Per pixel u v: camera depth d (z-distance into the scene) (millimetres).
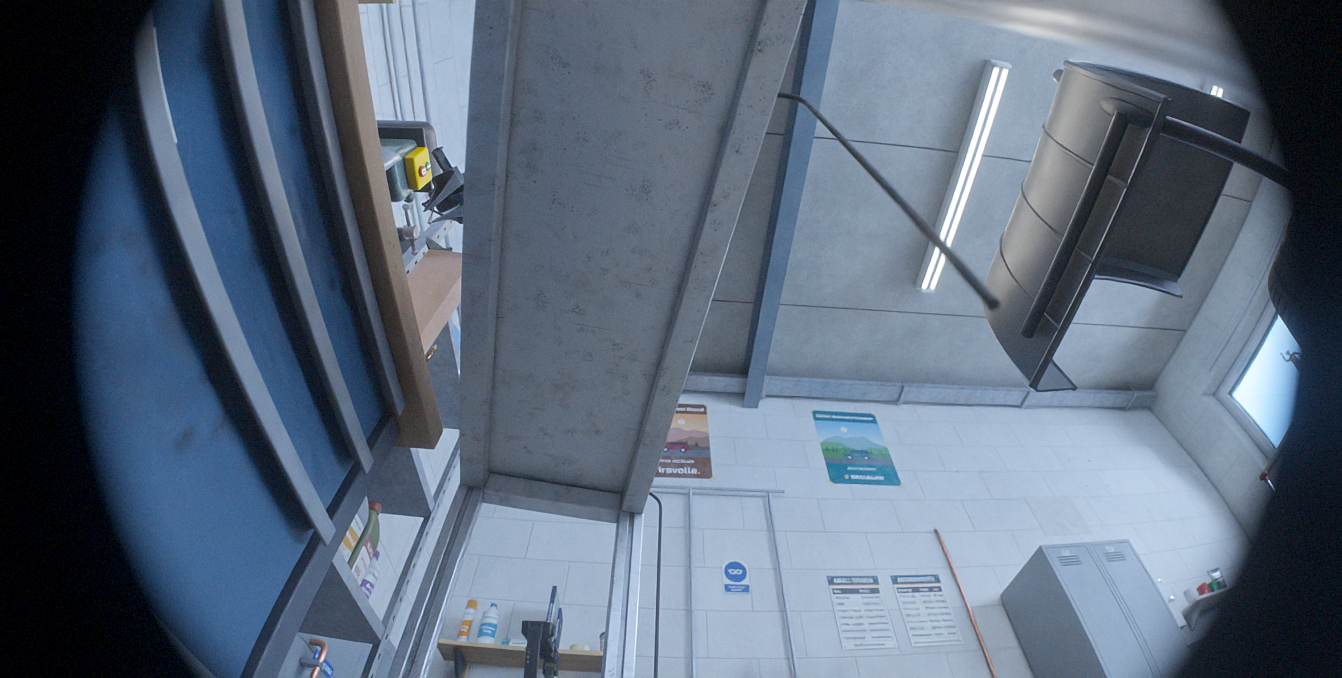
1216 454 3593
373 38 1694
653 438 774
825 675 2459
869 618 2717
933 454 3775
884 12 2794
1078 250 756
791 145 2961
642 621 2637
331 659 1583
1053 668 2308
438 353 1621
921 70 2960
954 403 4270
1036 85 2989
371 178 540
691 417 3908
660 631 2600
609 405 789
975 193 3370
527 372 753
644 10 507
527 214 623
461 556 742
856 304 3828
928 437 3919
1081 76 774
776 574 2917
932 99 3049
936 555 3068
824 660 2523
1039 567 2542
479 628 2373
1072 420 4176
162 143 294
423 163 1211
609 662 664
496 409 791
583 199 613
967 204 3412
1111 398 4222
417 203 2102
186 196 322
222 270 392
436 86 2244
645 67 537
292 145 467
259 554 438
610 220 628
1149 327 3981
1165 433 4088
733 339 3987
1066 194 790
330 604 1076
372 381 652
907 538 3163
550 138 575
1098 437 4016
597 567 2870
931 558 3050
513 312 697
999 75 2914
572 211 621
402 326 638
